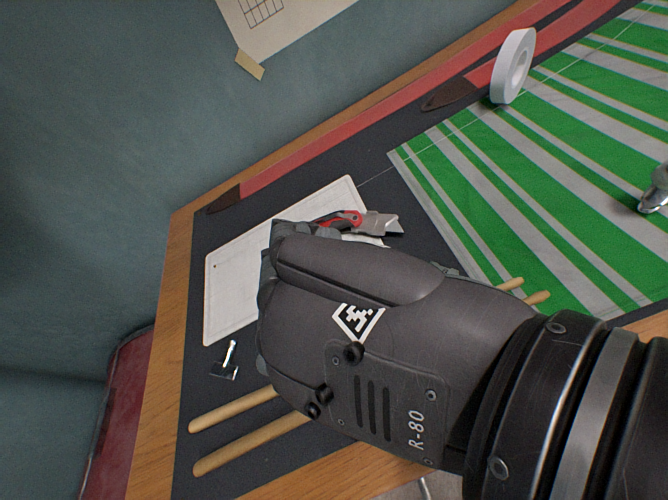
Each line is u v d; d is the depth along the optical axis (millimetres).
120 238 590
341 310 86
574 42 389
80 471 831
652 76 319
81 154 460
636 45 348
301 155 498
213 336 363
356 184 409
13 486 712
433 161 376
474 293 72
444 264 298
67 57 379
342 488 236
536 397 50
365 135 460
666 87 307
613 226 257
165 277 474
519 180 314
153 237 613
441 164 368
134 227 581
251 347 335
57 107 411
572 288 244
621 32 363
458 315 69
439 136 395
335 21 435
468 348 66
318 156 479
